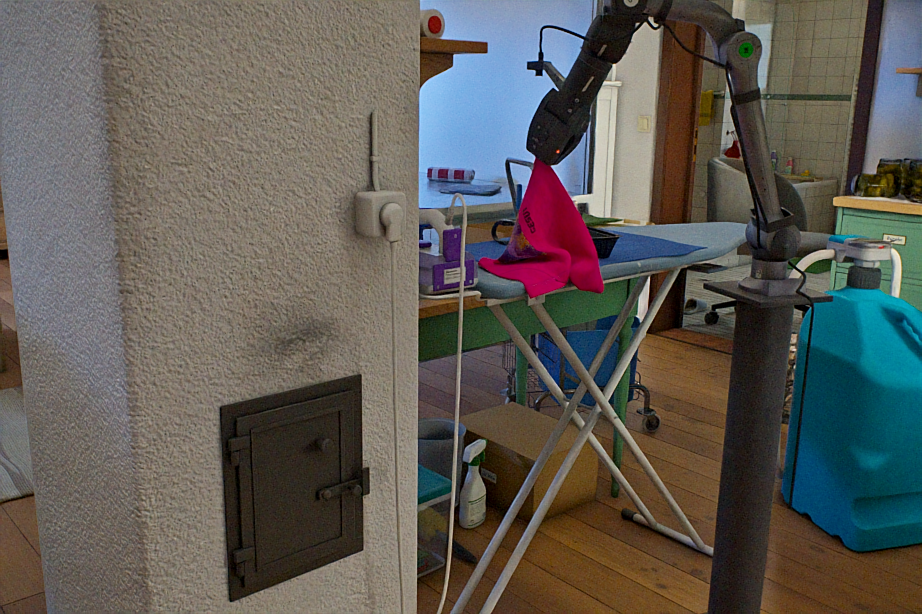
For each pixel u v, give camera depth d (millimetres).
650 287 4599
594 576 2291
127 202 1109
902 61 3510
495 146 4402
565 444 2619
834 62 7282
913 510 2477
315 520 1391
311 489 1374
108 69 1065
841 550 2447
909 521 2452
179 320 1186
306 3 1221
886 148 3605
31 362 1513
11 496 2661
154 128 1113
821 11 7303
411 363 1478
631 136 4571
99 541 1360
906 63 3500
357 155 1326
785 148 7717
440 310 2049
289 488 1346
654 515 2632
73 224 1233
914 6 3447
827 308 2622
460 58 4513
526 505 2562
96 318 1216
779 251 1592
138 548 1223
